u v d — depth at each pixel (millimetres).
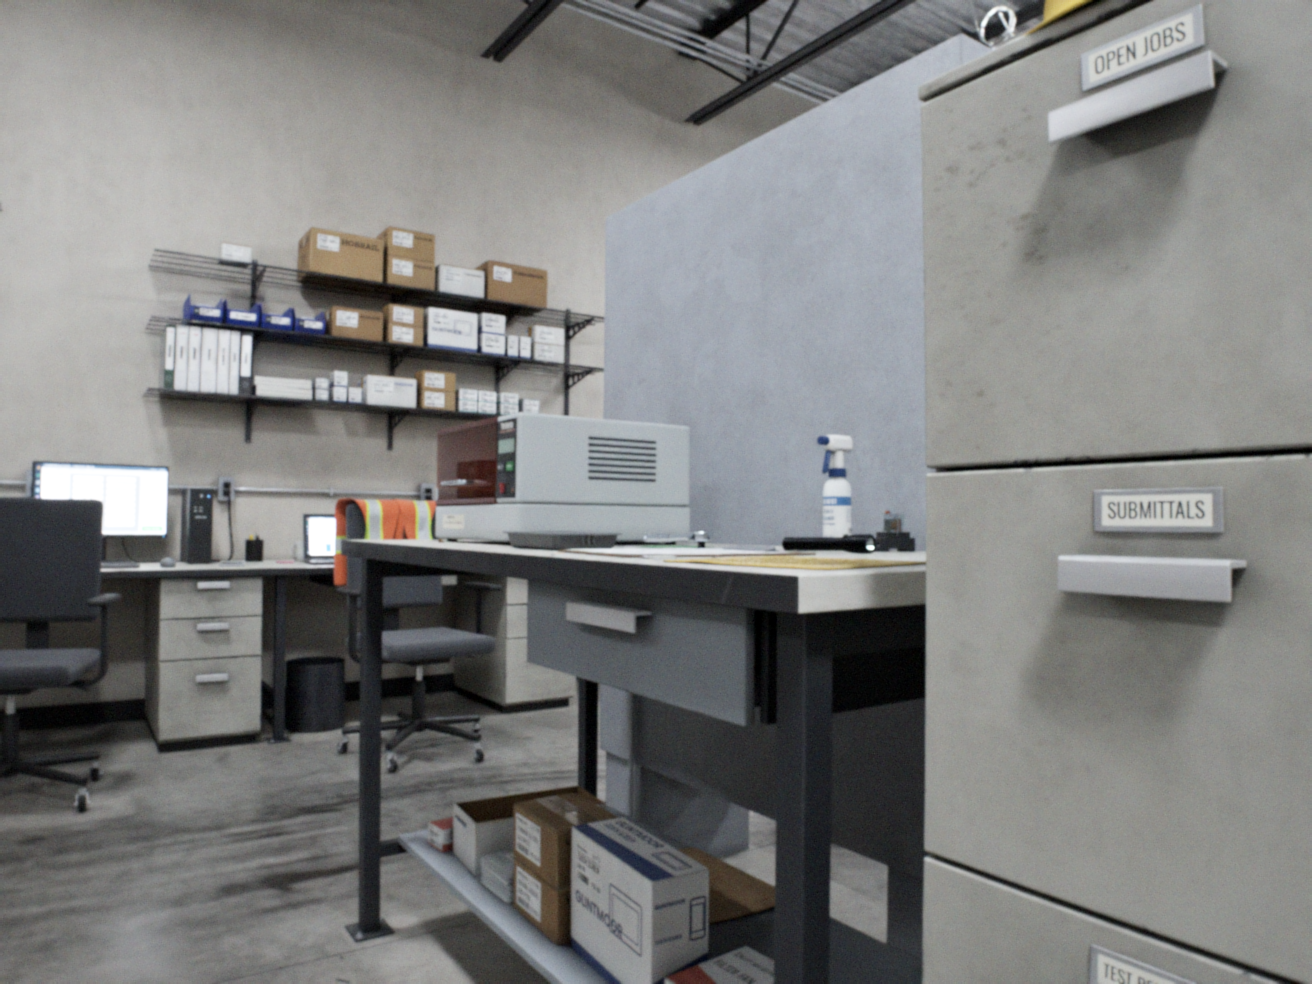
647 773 2350
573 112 5440
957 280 700
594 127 5524
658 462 1815
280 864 2363
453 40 4998
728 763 2024
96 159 3968
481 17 5101
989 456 672
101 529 3115
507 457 1673
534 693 4369
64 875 2225
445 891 2217
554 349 4958
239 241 4323
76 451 3901
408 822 2730
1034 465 793
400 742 3360
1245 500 521
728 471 2058
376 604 2006
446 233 4947
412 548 1629
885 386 1677
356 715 4229
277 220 4429
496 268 4785
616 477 1756
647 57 5774
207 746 3567
